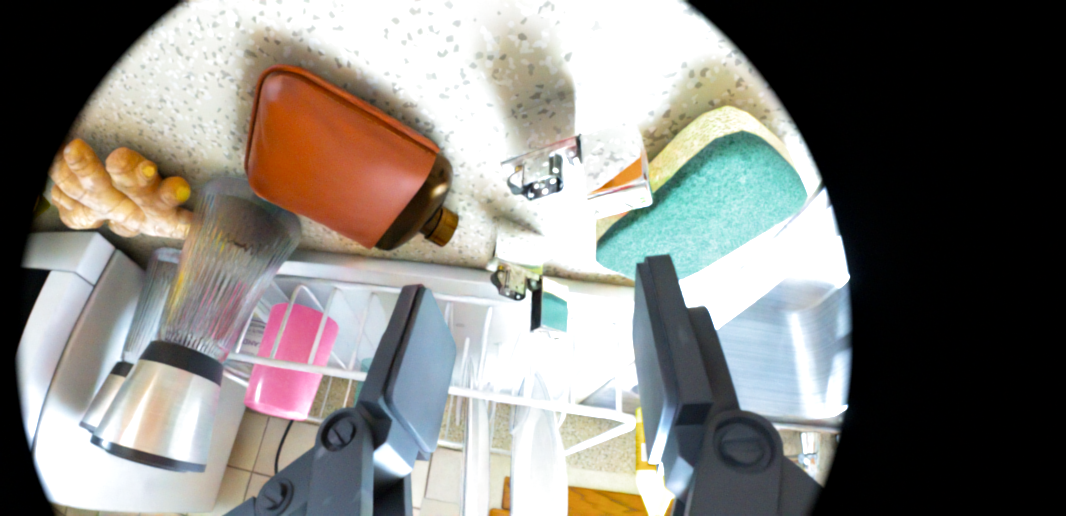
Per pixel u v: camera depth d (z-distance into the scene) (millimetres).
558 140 149
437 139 197
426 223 226
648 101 154
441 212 230
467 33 143
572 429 633
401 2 135
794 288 497
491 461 639
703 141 145
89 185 234
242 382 391
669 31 123
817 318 507
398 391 82
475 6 133
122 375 313
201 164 241
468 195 232
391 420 83
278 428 679
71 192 233
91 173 226
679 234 185
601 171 129
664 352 63
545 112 162
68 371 306
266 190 211
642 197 123
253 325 491
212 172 247
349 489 68
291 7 141
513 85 162
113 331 356
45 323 279
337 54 160
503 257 231
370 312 410
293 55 162
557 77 154
